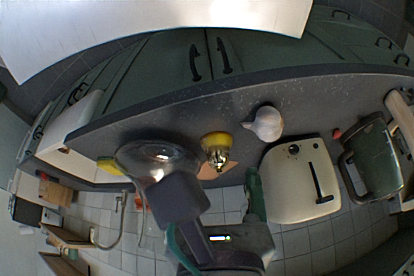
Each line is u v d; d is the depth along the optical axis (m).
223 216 0.636
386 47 0.178
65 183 0.779
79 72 0.926
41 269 0.596
